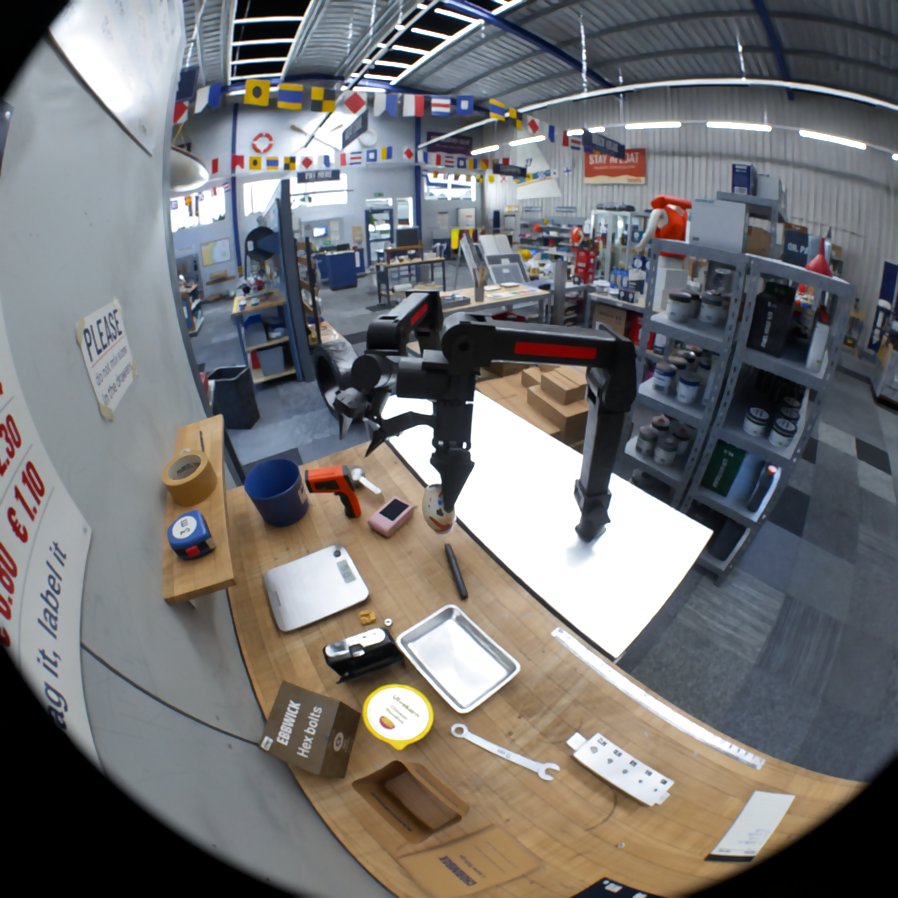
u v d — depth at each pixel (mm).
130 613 157
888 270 3826
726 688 774
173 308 760
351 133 4422
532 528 717
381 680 391
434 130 11459
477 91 9103
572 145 7215
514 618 521
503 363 3178
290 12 3274
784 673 713
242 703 256
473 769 258
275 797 113
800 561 1250
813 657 704
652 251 1252
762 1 1940
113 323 335
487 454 966
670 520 706
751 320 1005
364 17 4412
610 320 3120
